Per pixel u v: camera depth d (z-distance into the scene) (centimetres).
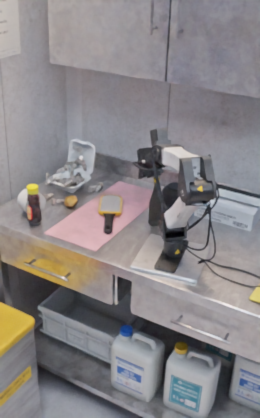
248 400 197.7
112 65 179.8
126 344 195.6
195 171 144.3
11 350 178.4
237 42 154.3
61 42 186.6
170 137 216.8
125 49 174.6
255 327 149.6
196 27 158.7
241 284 158.7
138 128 223.1
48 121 222.7
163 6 161.2
